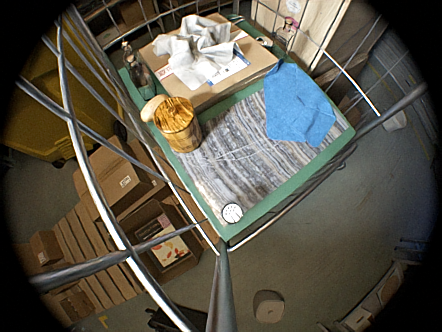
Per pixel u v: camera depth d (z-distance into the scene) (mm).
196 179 531
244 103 576
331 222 1412
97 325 1199
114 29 1580
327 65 825
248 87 590
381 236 1362
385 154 1525
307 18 563
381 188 1457
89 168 102
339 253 1354
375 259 1318
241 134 556
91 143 1332
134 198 997
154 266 1203
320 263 1345
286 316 1253
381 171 1490
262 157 542
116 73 628
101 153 909
